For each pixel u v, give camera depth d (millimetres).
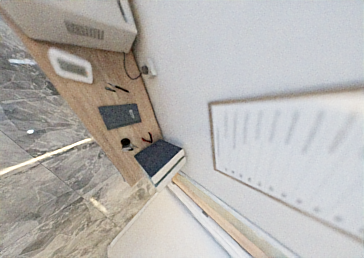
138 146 643
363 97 139
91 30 326
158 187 442
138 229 1335
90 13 281
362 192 178
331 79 157
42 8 234
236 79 252
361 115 146
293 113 197
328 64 153
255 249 880
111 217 1234
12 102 650
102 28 330
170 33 332
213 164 465
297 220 304
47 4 229
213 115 341
